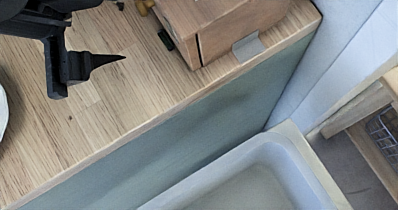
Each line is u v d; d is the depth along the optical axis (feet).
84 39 1.706
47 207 1.946
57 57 1.213
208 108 1.997
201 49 1.453
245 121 3.135
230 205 1.847
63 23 1.053
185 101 1.644
